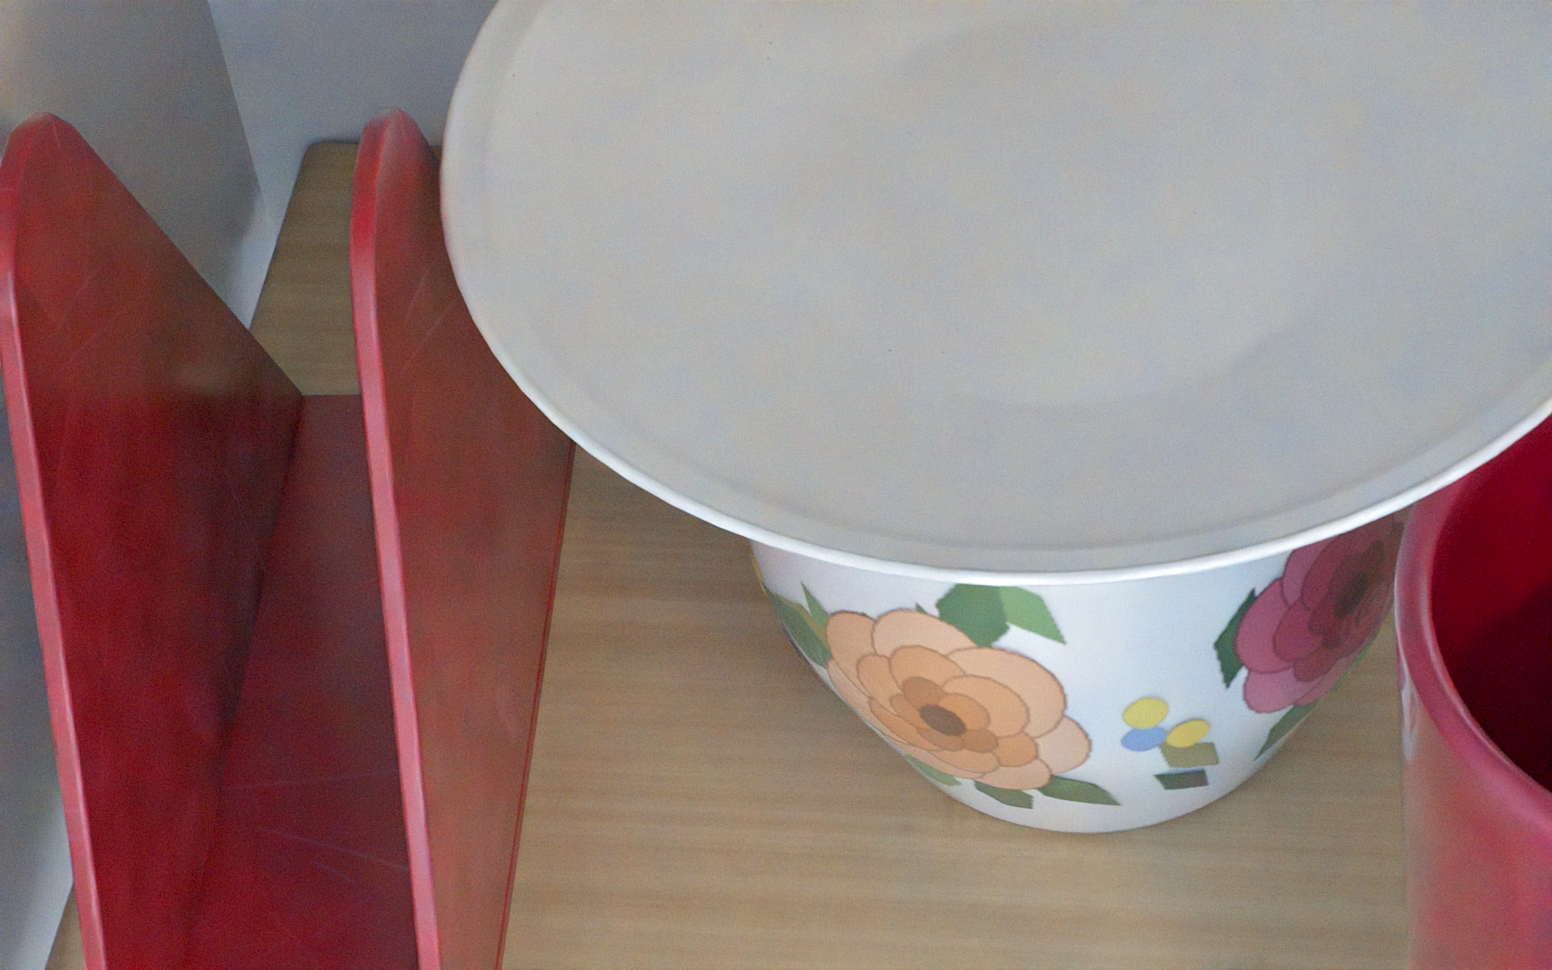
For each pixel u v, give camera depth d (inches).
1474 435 16.44
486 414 19.56
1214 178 18.29
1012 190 18.33
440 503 18.42
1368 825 20.10
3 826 20.61
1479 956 16.44
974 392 17.50
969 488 16.80
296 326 23.00
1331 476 16.52
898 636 18.39
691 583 21.49
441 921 18.36
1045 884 20.00
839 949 19.82
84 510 18.18
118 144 21.92
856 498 16.67
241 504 21.00
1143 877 19.98
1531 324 17.03
